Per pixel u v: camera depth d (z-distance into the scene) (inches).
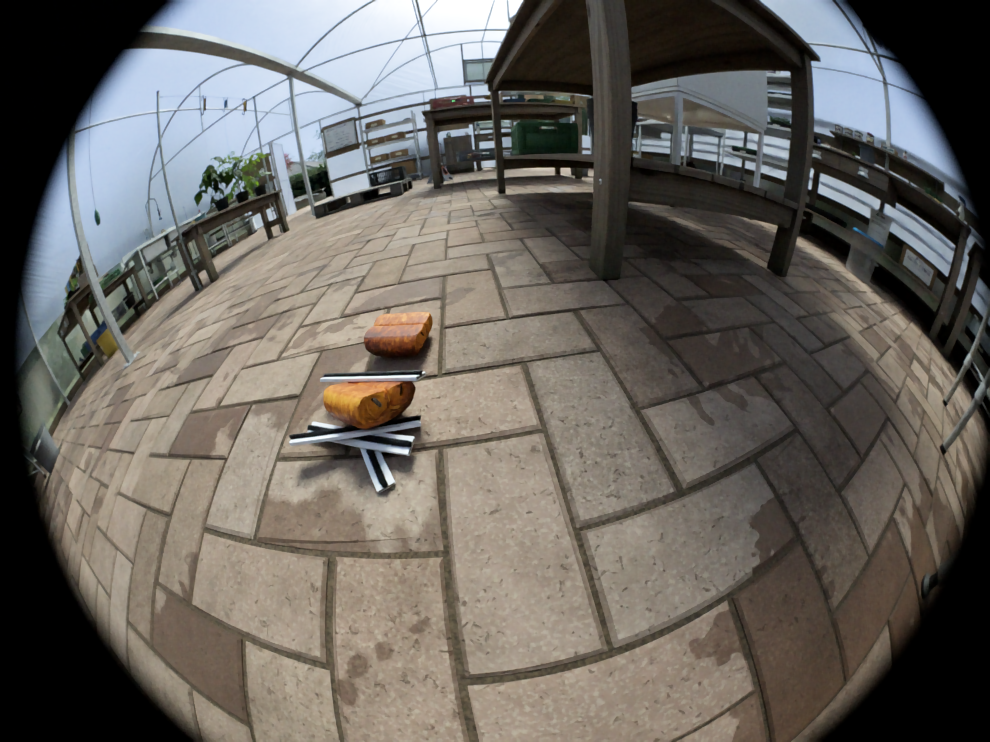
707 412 11.03
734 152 73.72
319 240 48.69
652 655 4.43
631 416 11.46
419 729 2.90
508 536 8.09
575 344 15.47
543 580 6.88
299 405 12.96
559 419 11.68
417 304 20.52
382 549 7.75
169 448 9.70
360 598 6.23
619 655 4.73
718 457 9.23
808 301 19.47
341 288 24.82
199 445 10.29
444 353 15.61
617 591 6.31
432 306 19.93
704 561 6.36
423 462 10.44
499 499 9.14
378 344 14.36
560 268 23.71
